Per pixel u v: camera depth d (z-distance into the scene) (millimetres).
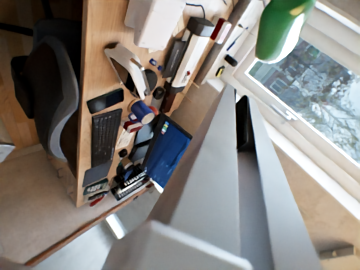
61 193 1424
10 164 1404
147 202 2000
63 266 2865
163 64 756
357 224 756
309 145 906
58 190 1429
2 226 1159
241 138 67
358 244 776
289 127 941
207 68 943
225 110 65
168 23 488
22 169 1417
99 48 510
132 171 1482
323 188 795
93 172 1083
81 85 578
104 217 1471
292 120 920
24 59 703
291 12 353
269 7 364
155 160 1087
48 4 848
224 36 768
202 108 1096
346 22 630
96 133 779
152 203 1929
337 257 800
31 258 1121
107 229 3455
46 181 1434
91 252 3127
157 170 1138
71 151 1193
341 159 861
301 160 865
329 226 833
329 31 727
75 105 513
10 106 1184
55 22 629
